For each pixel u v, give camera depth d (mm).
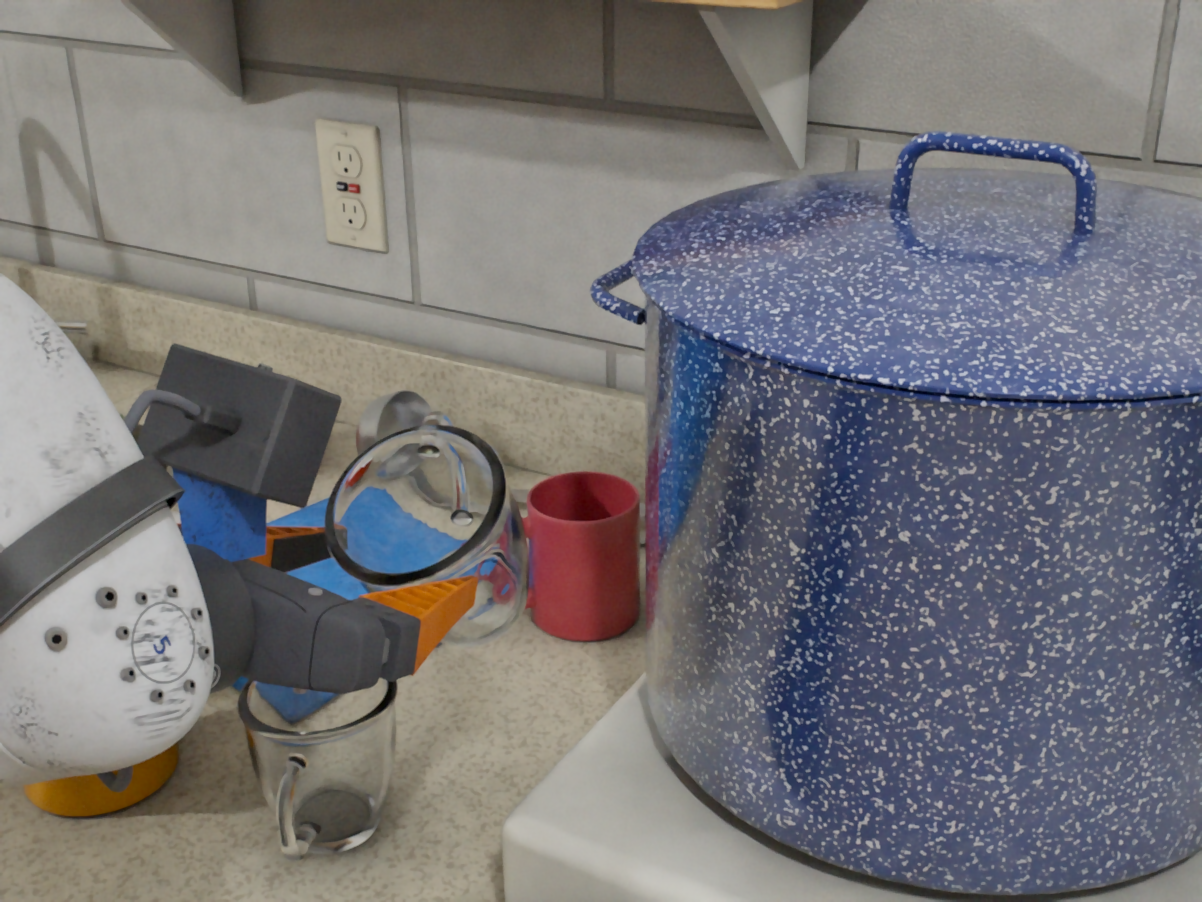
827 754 650
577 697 971
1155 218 687
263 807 872
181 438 550
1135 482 565
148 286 1481
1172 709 623
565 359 1244
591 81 1127
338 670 550
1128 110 934
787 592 629
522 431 1271
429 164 1238
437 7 1173
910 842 650
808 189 765
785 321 602
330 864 826
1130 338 571
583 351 1231
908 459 573
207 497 549
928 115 1002
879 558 597
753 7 834
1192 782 650
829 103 1035
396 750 921
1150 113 928
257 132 1325
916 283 614
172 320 1449
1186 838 666
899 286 614
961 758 624
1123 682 607
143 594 439
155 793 885
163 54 1347
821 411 584
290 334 1372
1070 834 639
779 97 991
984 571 584
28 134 1485
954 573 587
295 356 1380
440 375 1295
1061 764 622
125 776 479
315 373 1375
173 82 1354
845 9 1003
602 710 958
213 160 1366
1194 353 563
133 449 454
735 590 653
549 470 1272
